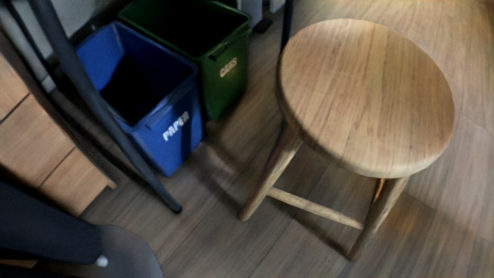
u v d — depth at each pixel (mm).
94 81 766
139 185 742
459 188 707
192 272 603
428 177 742
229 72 786
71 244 406
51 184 484
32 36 781
